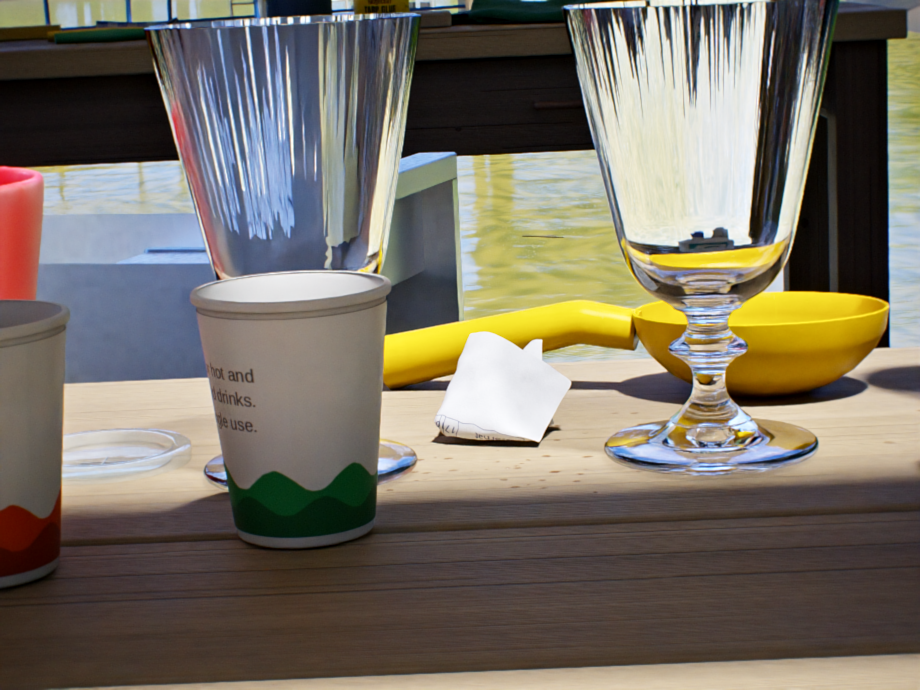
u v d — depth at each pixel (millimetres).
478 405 721
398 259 2055
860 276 2759
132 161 2767
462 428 720
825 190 3199
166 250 2218
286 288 635
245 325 583
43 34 3129
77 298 1863
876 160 2730
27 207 748
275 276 634
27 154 2766
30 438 569
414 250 2103
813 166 3192
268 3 2930
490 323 803
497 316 805
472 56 2687
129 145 2762
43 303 600
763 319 813
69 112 2755
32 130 2760
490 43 2684
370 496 610
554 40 2682
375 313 596
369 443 605
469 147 2744
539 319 796
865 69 2708
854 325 749
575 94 2729
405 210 2075
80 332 1868
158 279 1835
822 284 3226
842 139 2726
